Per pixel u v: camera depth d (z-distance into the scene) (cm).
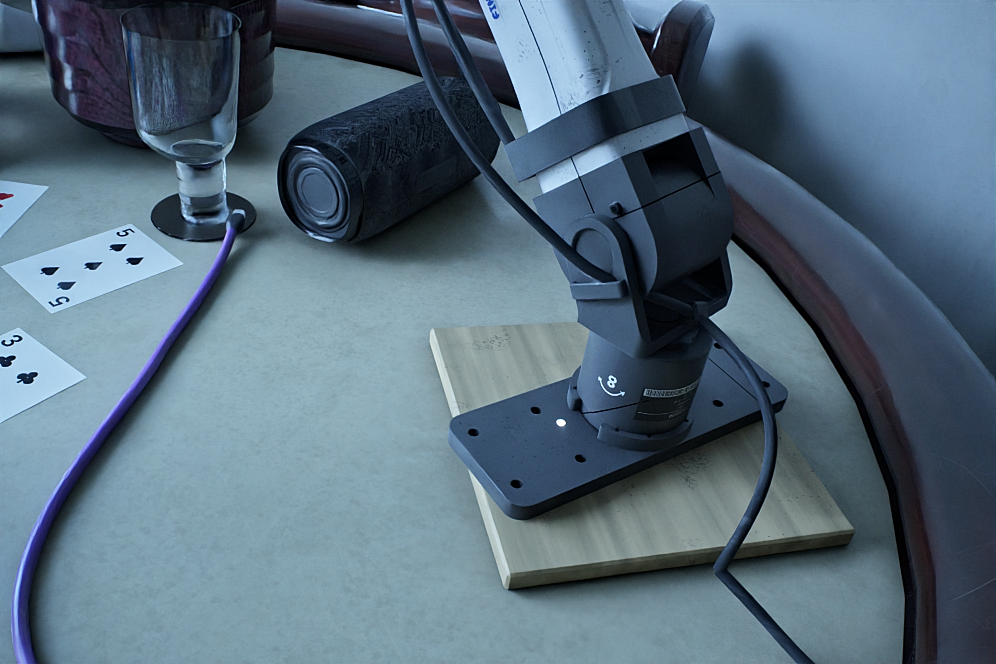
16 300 52.7
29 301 52.8
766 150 99.7
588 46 40.0
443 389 51.5
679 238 40.7
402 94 65.1
